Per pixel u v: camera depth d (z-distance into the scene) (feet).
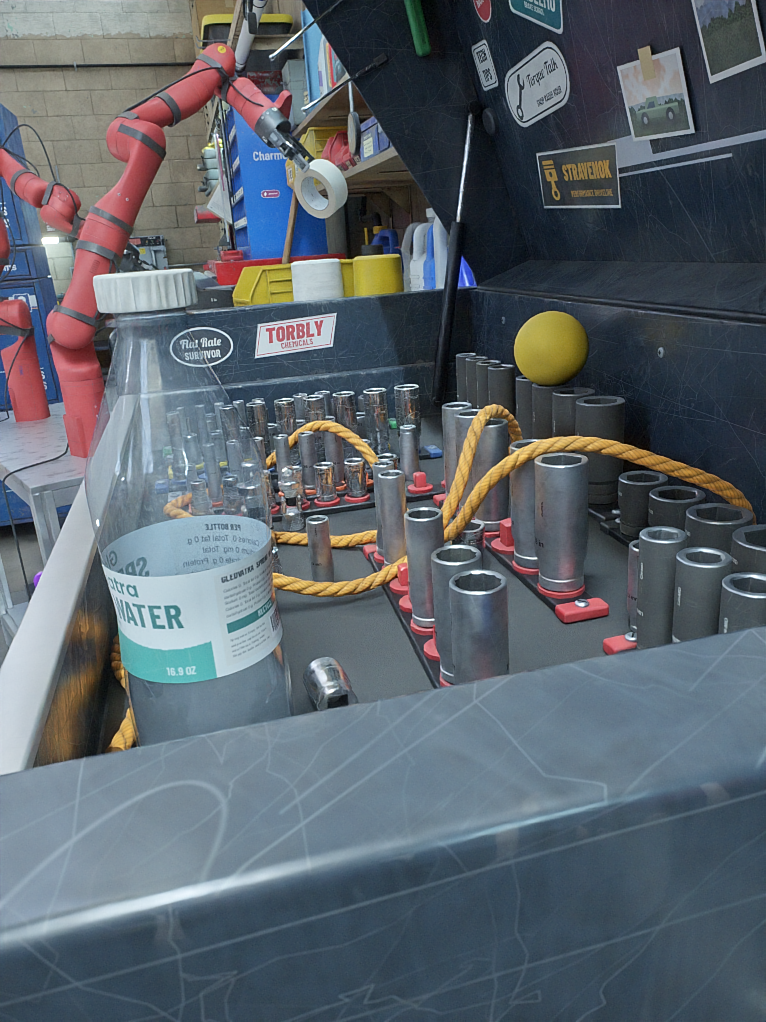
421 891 0.296
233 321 3.009
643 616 1.257
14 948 0.265
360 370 3.158
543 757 0.331
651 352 1.966
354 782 0.324
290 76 8.885
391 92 2.881
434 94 2.918
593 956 0.329
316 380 3.112
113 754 0.355
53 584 1.268
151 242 25.253
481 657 1.104
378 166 6.055
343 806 0.311
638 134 2.128
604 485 1.985
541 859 0.306
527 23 2.411
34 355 7.334
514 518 1.642
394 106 2.898
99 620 1.403
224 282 9.844
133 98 24.506
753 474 1.662
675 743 0.334
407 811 0.306
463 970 0.314
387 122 2.908
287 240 9.742
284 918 0.285
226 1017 0.292
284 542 1.975
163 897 0.276
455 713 0.365
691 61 1.835
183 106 5.828
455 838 0.296
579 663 0.400
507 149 2.925
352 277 7.811
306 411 2.526
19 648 1.065
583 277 2.537
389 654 1.422
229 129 10.771
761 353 1.588
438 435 2.951
